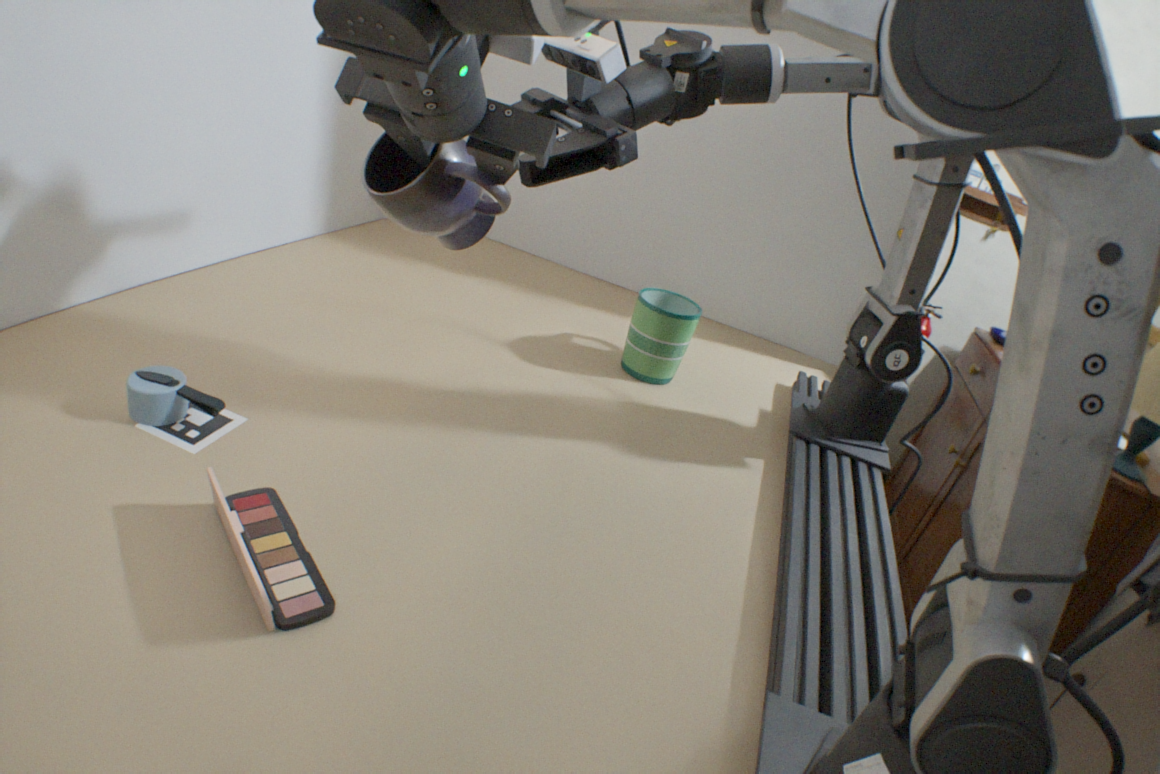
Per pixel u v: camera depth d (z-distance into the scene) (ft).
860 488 2.304
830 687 1.444
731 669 1.540
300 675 1.230
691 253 3.714
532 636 1.475
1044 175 0.630
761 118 3.315
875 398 2.478
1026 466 0.739
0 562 1.209
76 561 1.283
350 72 1.340
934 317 7.745
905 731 0.970
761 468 2.434
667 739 1.326
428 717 1.231
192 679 1.149
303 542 1.532
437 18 0.910
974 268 7.376
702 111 2.086
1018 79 0.559
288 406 1.990
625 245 3.818
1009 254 7.185
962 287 7.504
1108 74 0.527
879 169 3.231
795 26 0.738
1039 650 0.807
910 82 0.602
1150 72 5.944
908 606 6.026
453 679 1.322
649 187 3.641
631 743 1.297
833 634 1.594
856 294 3.514
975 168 6.767
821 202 3.386
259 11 2.396
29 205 1.835
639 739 1.310
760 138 3.356
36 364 1.803
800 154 3.325
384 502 1.733
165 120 2.209
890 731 0.976
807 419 2.648
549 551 1.737
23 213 1.825
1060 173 0.623
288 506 1.621
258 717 1.128
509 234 4.025
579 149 1.720
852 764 1.039
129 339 2.061
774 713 1.310
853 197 3.325
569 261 3.970
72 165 1.929
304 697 1.192
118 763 0.969
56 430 1.597
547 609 1.558
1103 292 0.642
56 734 0.967
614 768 1.238
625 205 3.724
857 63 1.947
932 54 0.582
